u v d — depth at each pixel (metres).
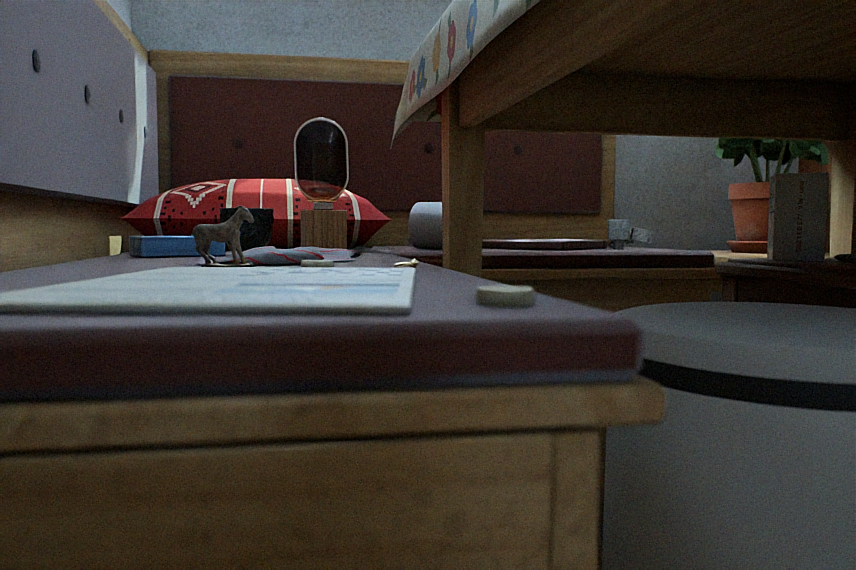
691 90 1.116
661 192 1.696
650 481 0.513
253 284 0.423
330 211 0.994
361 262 0.801
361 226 1.139
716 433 0.472
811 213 1.006
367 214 1.137
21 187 0.701
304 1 1.525
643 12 0.497
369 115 1.511
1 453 0.267
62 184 0.822
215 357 0.281
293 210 1.124
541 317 0.315
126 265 0.718
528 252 1.189
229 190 1.128
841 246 1.188
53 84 0.794
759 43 0.909
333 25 1.539
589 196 1.607
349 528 0.288
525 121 1.075
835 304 0.879
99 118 0.986
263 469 0.280
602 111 1.094
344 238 1.002
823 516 0.446
